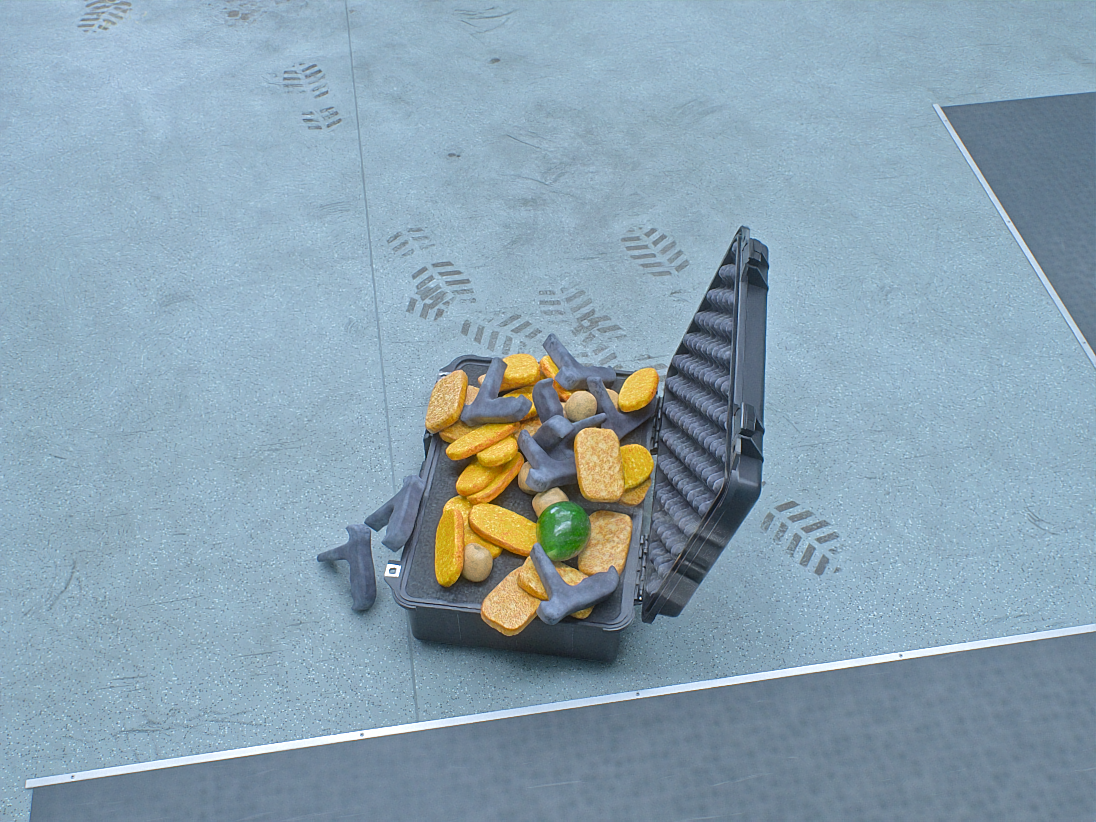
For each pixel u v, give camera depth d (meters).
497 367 1.835
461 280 2.250
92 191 2.420
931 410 2.044
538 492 1.761
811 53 2.735
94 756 1.643
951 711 1.682
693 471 1.565
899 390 2.073
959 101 2.615
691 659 1.738
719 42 2.764
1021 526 1.889
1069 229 2.339
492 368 1.833
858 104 2.609
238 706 1.691
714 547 1.483
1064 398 2.061
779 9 2.853
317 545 1.867
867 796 1.603
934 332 2.163
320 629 1.771
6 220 2.363
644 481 1.760
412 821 1.581
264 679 1.718
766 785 1.613
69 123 2.566
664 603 1.566
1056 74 2.681
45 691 1.706
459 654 1.744
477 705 1.692
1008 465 1.967
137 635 1.764
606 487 1.691
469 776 1.621
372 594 1.768
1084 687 1.706
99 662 1.736
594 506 1.763
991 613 1.787
